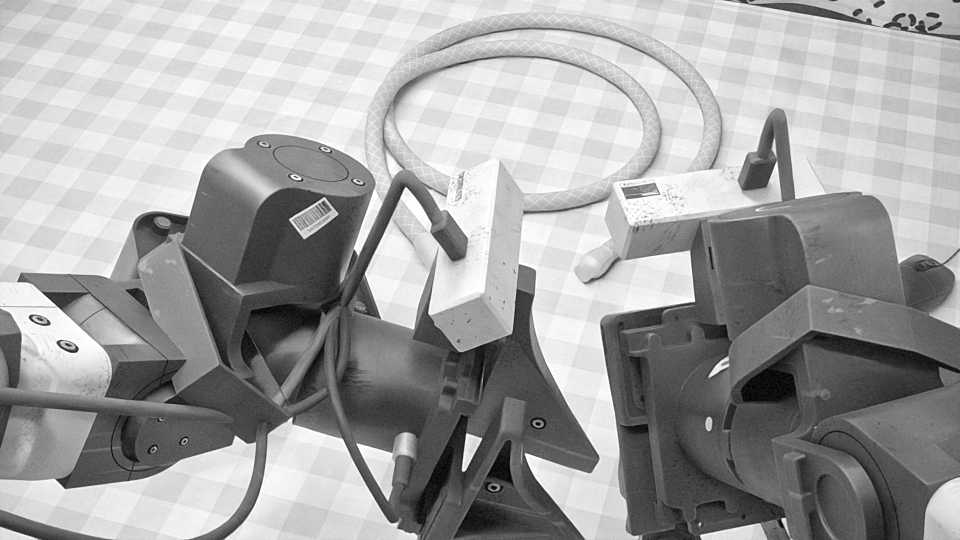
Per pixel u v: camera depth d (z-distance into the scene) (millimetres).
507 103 1162
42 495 851
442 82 1182
